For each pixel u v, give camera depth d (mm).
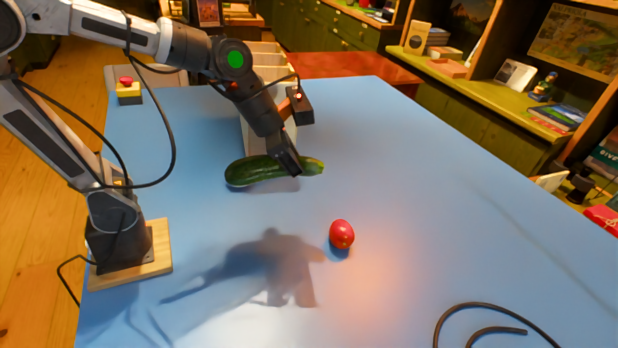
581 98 1634
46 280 1457
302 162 572
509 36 1811
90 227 508
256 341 492
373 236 693
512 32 1802
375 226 718
